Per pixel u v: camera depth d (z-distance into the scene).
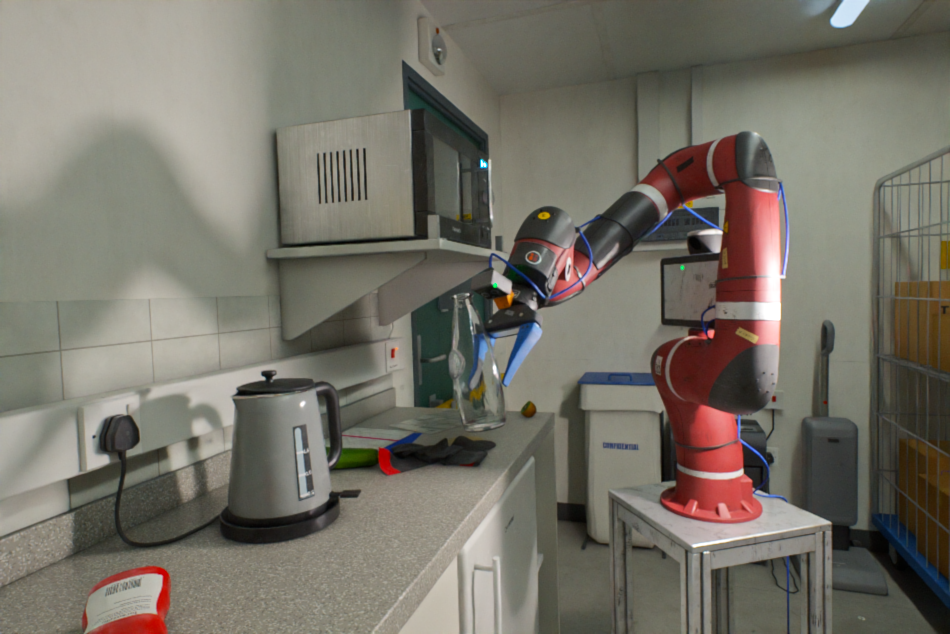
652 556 2.658
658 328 2.888
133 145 0.926
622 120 2.886
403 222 1.167
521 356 0.770
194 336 1.031
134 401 0.852
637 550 2.722
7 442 0.696
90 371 0.844
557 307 3.042
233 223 1.139
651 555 2.668
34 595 0.699
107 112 0.884
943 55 2.464
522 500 1.304
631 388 2.622
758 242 0.989
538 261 0.820
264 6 1.240
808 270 2.667
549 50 2.511
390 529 0.857
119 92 0.904
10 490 0.699
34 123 0.781
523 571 1.304
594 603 2.278
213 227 1.088
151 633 0.531
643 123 2.806
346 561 0.759
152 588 0.596
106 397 0.820
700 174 1.073
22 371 0.755
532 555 1.396
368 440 1.364
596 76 2.837
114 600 0.576
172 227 0.997
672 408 1.240
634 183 2.885
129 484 0.903
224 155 1.119
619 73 2.807
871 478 2.636
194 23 1.052
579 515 3.063
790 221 2.678
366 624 0.614
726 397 1.024
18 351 0.751
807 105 2.631
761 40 2.481
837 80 2.589
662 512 1.233
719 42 2.487
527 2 2.087
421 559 0.758
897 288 2.419
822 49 2.600
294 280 1.250
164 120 0.985
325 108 1.461
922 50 2.486
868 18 2.310
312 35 1.411
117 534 0.873
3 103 0.745
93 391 0.848
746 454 2.527
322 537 0.837
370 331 1.656
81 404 0.784
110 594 0.584
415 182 1.154
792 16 2.268
